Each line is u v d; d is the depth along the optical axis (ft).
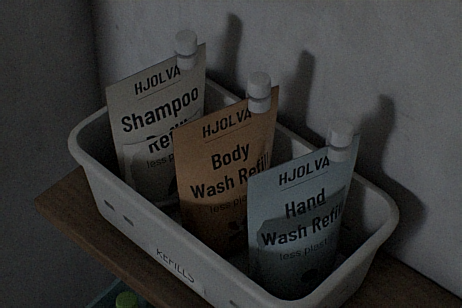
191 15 2.903
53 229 3.900
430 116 2.385
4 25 3.005
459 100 2.271
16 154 3.426
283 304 2.295
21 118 3.339
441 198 2.542
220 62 2.941
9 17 3.004
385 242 2.861
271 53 2.723
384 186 2.702
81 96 3.570
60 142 3.616
